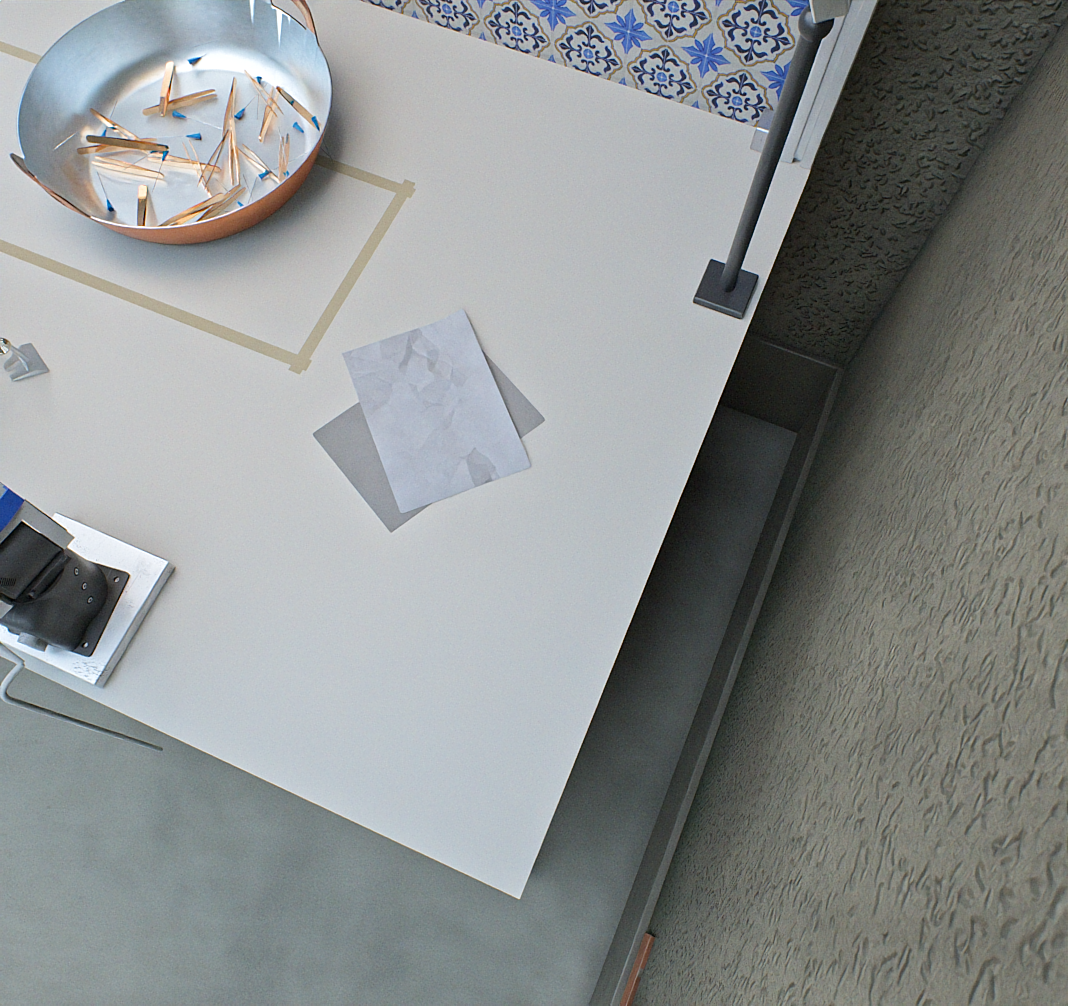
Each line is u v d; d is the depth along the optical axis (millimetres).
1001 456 627
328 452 981
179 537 946
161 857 1634
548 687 888
